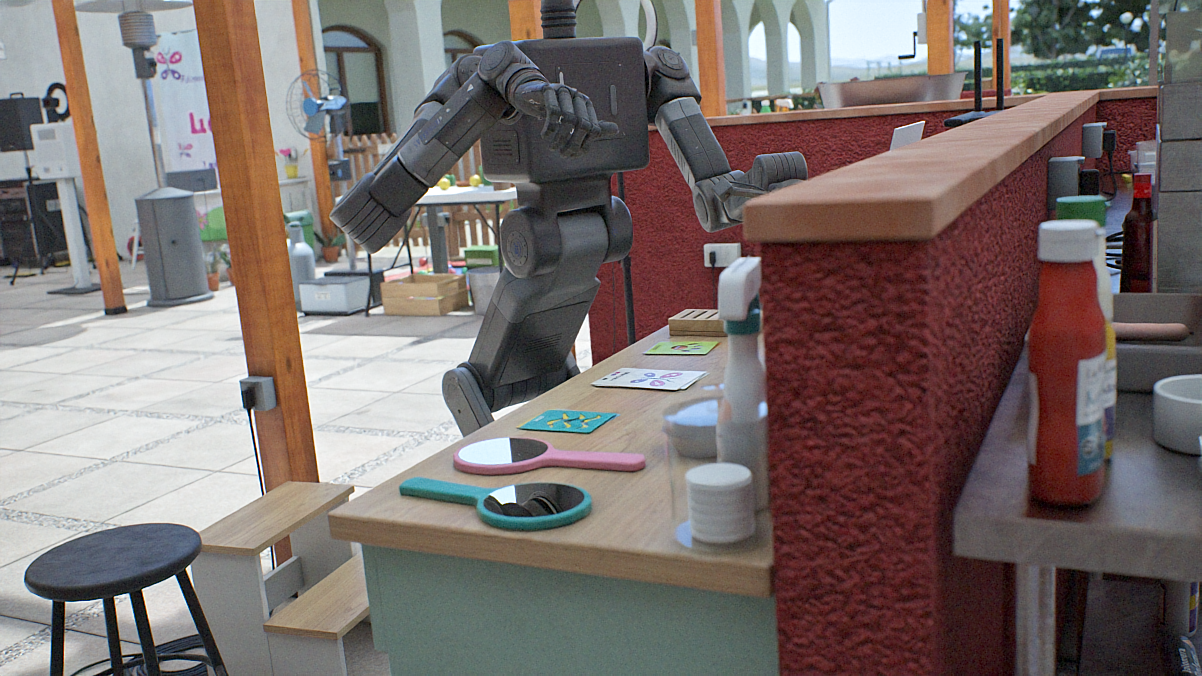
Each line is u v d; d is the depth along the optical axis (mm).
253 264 2625
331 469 3838
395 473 3741
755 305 1036
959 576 935
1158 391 918
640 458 1148
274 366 2668
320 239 9599
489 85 1592
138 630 1918
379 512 1082
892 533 806
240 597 2310
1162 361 1051
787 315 804
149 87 7695
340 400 4789
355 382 5097
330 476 3763
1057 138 1862
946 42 4966
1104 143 2589
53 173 8796
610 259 2131
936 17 4961
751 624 932
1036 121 1654
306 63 9544
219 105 2562
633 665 995
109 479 3924
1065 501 804
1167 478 848
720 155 1998
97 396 5229
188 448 4235
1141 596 1921
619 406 1391
